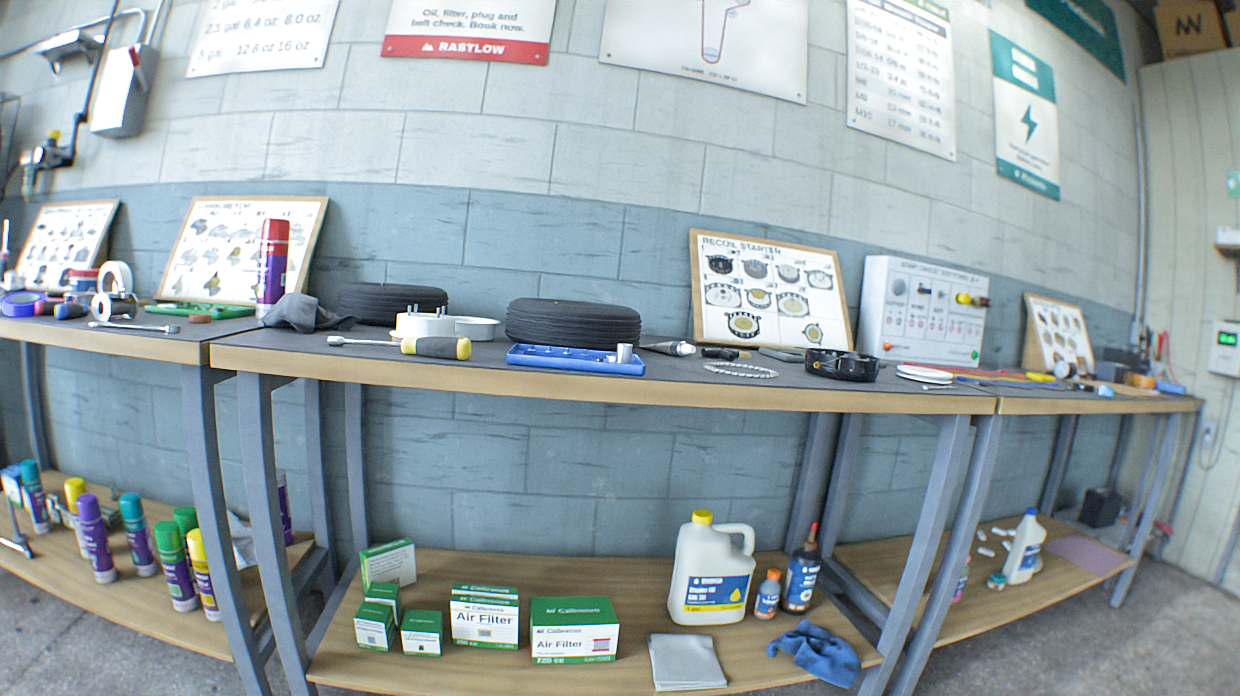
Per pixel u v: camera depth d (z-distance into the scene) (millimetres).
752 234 1420
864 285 1477
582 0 1244
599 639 958
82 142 968
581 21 1253
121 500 787
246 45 1068
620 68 1292
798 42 1364
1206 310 1482
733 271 1343
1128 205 1780
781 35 1352
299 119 1147
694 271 1318
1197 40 1313
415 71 1193
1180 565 1428
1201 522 1367
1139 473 1826
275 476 726
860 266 1497
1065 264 1699
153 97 1021
